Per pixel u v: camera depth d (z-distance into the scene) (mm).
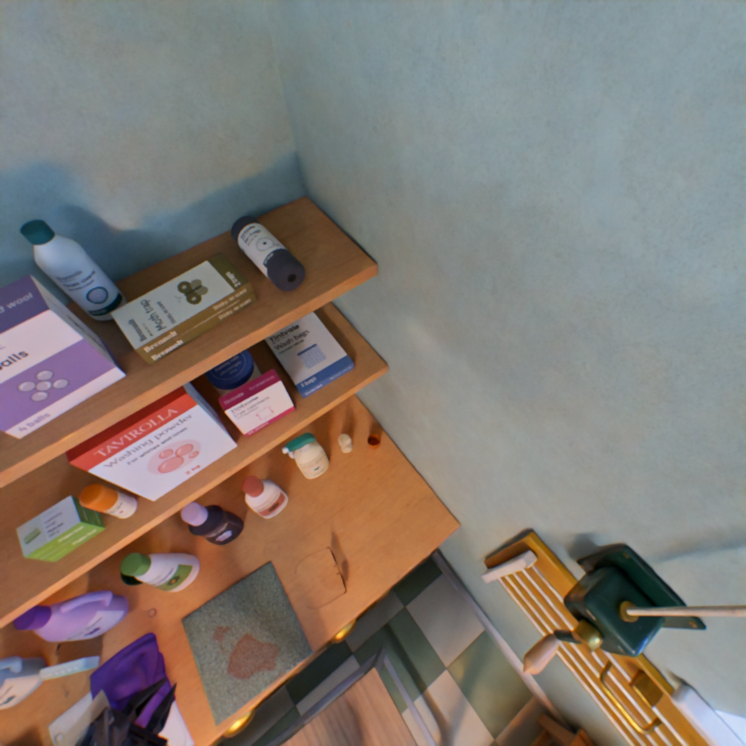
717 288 278
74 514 720
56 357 504
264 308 656
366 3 402
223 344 619
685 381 337
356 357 976
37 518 717
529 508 743
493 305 500
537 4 275
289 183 771
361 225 681
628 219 303
